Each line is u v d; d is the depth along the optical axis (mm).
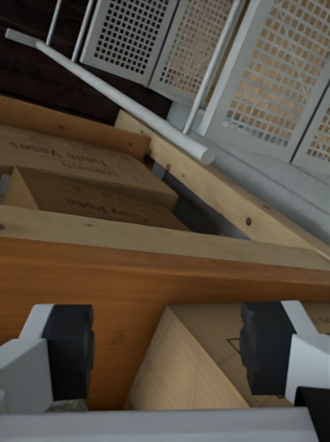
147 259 360
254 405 287
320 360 96
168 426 66
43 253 306
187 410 70
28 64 1085
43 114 937
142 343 379
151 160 1137
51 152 848
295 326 105
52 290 310
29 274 296
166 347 364
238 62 484
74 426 66
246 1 1035
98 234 431
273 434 64
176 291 369
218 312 387
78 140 999
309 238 705
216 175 890
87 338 108
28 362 96
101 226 452
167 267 360
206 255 487
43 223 408
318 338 100
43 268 298
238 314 395
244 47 479
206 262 400
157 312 370
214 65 498
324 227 844
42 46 1011
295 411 69
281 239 719
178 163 981
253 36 478
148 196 862
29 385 98
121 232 457
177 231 522
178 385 346
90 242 408
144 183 882
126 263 339
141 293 352
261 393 108
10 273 288
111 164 923
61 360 103
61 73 1131
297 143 583
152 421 67
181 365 346
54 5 1052
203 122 514
